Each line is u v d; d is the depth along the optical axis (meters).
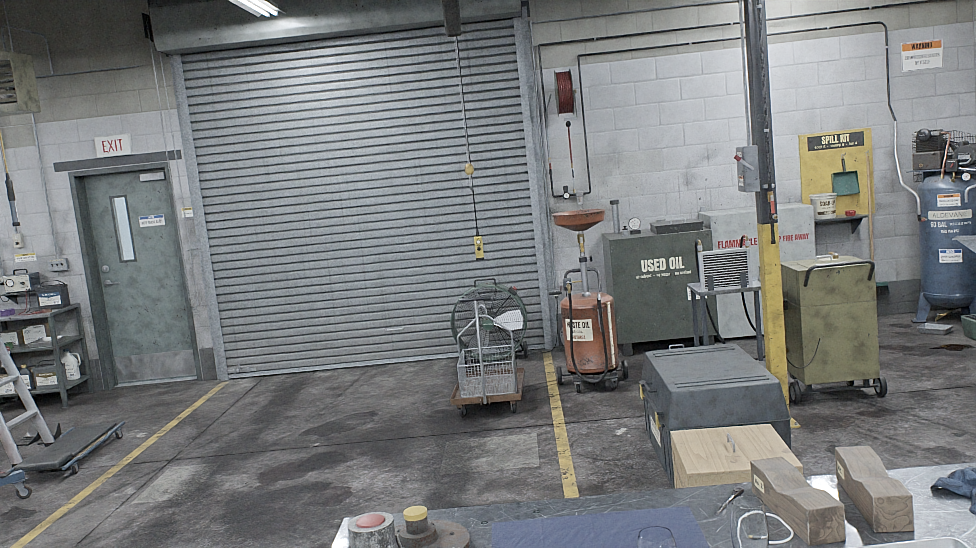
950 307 7.356
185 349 8.289
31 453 6.374
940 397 5.499
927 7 7.550
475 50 7.642
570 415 5.915
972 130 7.681
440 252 7.891
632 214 7.856
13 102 6.921
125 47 7.770
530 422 5.854
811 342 5.513
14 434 6.956
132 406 7.460
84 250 8.020
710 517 2.167
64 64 7.804
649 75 7.686
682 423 4.217
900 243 7.830
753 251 7.412
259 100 7.749
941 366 6.159
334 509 4.701
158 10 7.287
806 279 5.415
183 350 8.290
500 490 4.720
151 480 5.493
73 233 8.012
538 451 5.271
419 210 7.846
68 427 6.993
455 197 7.830
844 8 7.569
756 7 4.938
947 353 6.471
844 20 7.582
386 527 1.713
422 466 5.223
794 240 7.391
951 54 7.598
